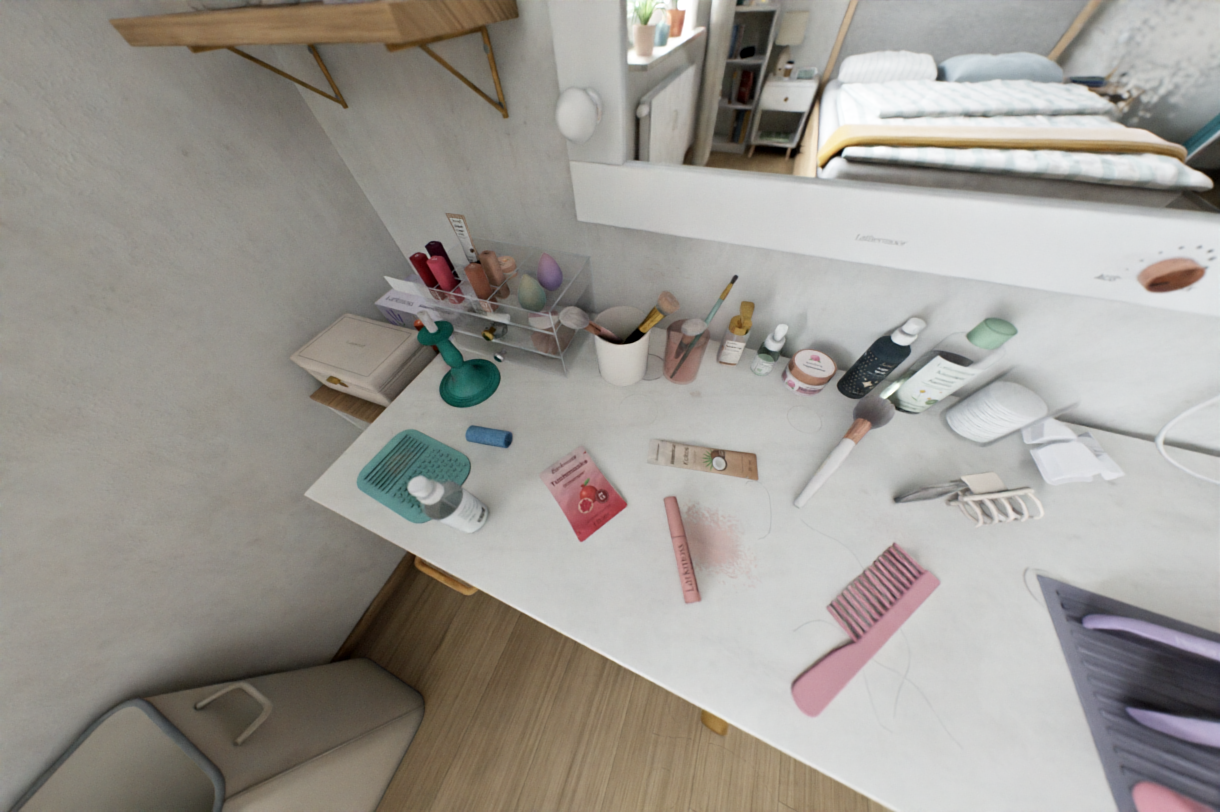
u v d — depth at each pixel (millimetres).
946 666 294
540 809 730
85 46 345
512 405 496
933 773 256
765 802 721
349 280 650
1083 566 335
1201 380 361
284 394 601
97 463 427
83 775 476
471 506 346
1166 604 313
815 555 353
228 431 541
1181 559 335
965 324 408
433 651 912
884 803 249
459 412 492
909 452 419
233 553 596
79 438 409
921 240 322
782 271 442
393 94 453
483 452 449
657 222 410
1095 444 396
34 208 344
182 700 518
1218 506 363
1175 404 389
